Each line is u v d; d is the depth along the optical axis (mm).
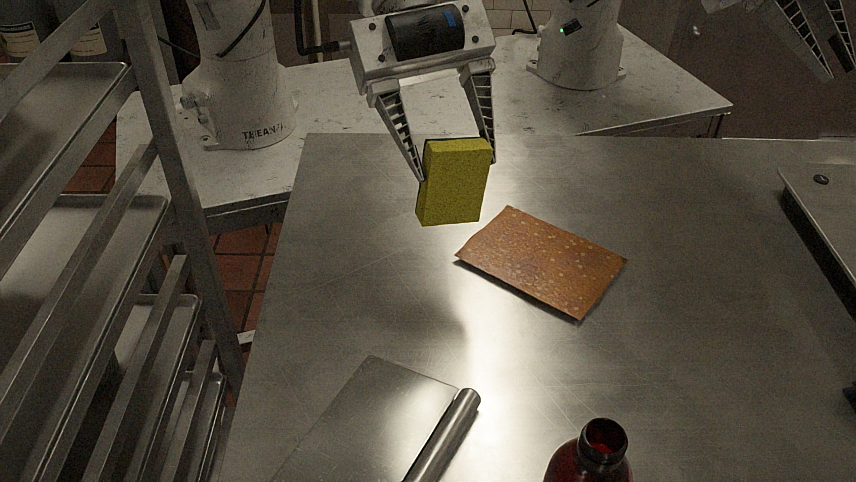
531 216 734
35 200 483
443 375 573
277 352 590
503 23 2579
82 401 554
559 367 581
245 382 564
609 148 858
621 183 798
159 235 724
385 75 566
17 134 577
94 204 772
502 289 655
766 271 680
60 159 518
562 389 563
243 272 1958
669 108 1111
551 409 547
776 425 536
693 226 736
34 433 536
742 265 687
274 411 542
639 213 753
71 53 2429
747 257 697
